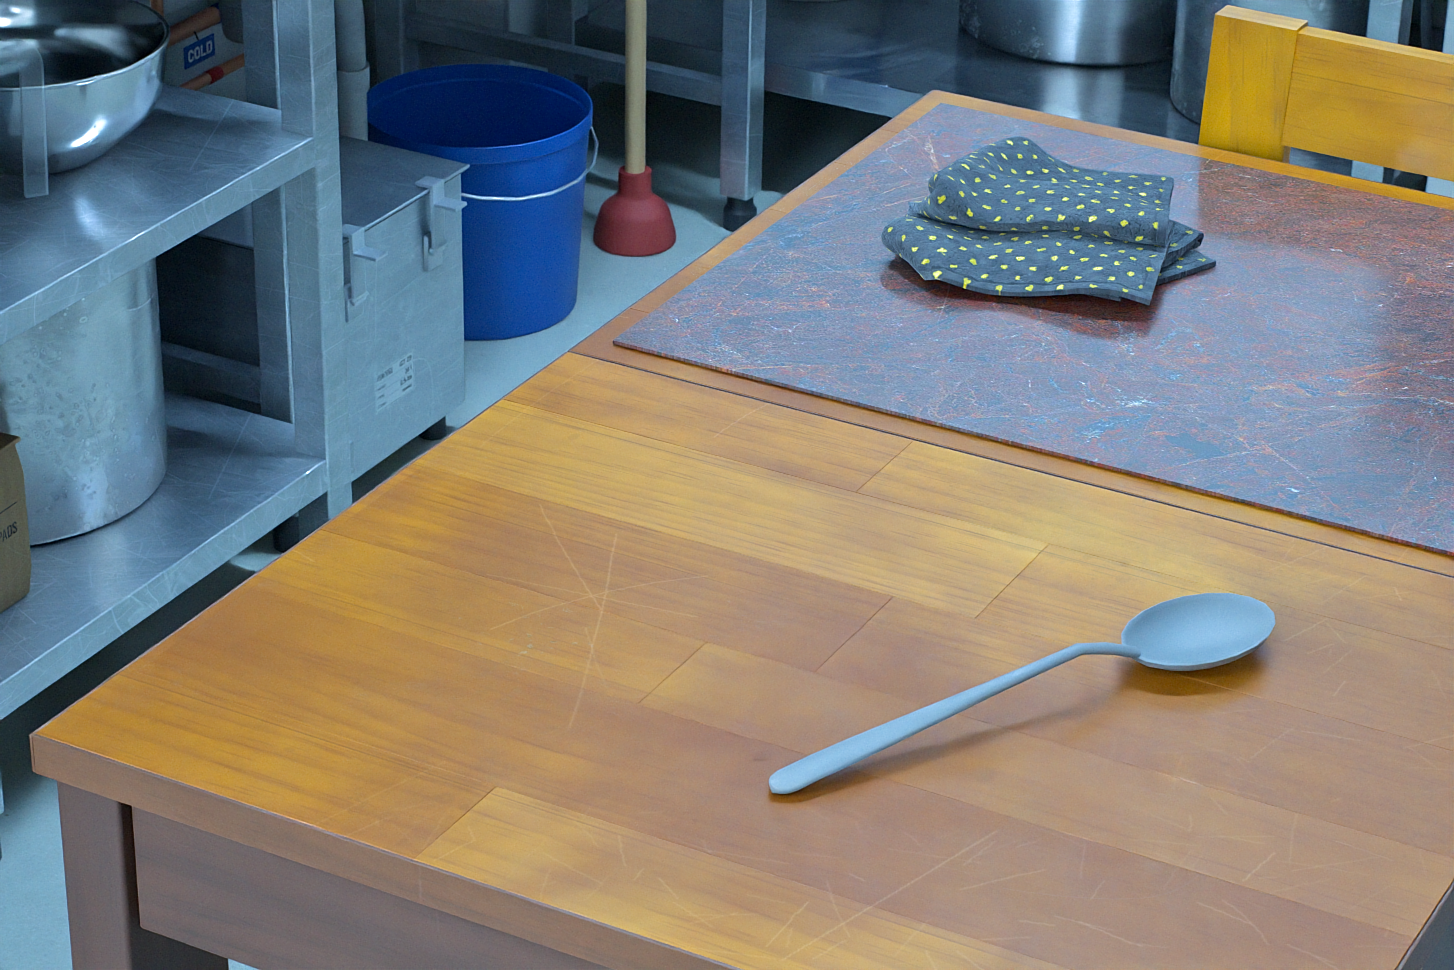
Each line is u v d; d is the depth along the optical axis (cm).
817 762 181.2
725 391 222.6
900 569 202.1
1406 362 227.3
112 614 317.7
